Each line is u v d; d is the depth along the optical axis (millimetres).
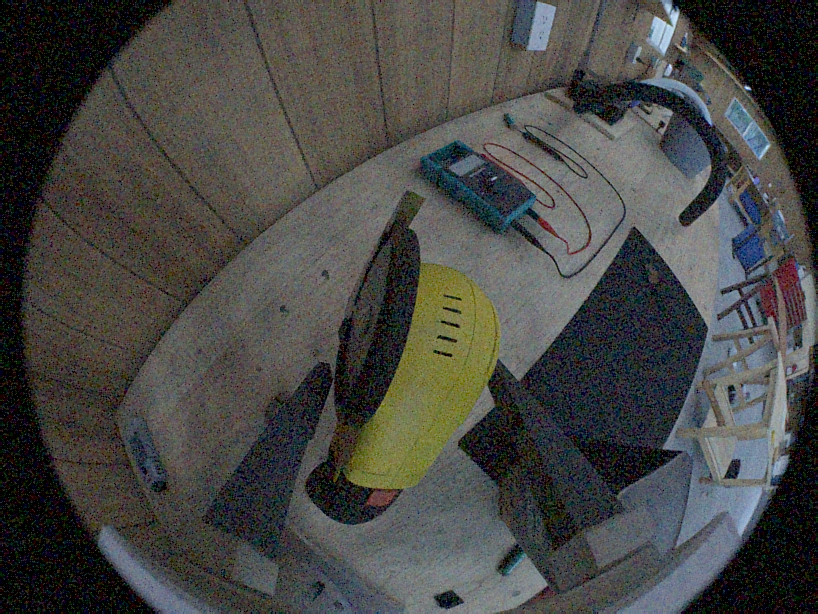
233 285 311
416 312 76
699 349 269
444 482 238
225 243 299
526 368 275
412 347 74
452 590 186
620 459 101
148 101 80
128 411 241
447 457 247
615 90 221
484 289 304
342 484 98
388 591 187
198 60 91
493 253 319
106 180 92
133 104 66
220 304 302
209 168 203
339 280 309
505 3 197
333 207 346
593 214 345
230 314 298
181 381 266
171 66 71
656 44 484
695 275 315
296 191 333
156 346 282
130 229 156
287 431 62
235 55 117
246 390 267
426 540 215
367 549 210
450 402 83
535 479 55
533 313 294
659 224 348
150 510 207
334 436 123
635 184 379
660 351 272
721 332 1160
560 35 308
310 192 354
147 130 104
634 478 73
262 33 114
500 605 172
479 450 247
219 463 235
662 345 275
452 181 320
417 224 333
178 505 201
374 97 284
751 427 371
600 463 107
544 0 194
